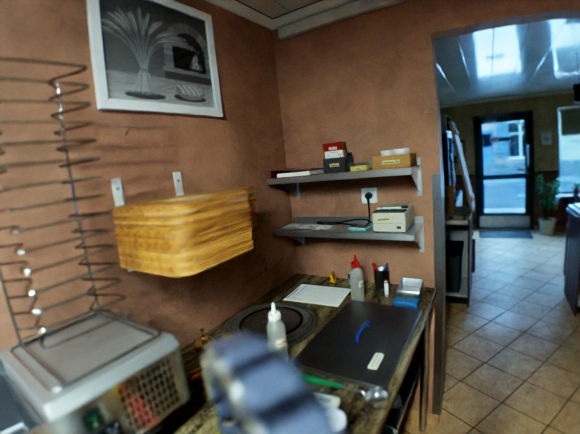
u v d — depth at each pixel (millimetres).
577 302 2503
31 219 825
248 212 1028
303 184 1881
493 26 1289
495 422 1643
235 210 980
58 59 868
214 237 905
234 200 976
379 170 1392
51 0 828
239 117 1562
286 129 1869
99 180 994
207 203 881
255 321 1382
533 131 5111
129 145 1081
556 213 5127
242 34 1575
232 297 1520
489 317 2787
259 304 1608
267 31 1753
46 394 561
